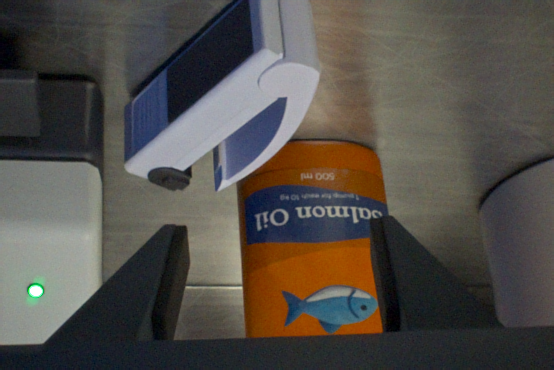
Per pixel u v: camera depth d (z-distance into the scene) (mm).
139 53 387
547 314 448
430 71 411
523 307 462
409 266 142
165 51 387
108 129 432
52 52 382
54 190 360
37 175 362
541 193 473
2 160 367
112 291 139
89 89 387
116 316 131
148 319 133
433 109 437
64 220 355
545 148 473
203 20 372
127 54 387
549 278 453
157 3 361
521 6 377
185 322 571
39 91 382
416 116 441
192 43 378
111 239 526
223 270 570
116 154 451
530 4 376
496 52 402
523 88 427
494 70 413
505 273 481
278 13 350
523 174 485
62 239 354
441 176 490
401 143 460
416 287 135
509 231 483
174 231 163
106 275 565
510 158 479
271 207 430
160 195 487
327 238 421
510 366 83
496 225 495
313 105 427
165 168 394
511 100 434
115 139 440
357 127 445
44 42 376
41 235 353
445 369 83
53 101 381
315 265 414
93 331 126
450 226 541
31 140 369
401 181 492
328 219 426
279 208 429
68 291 368
